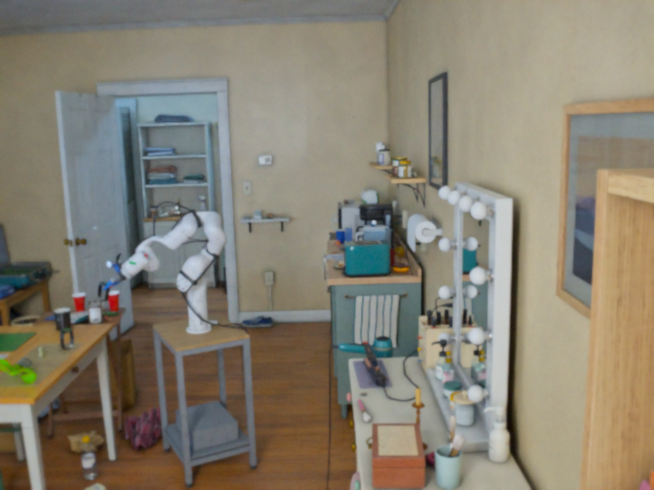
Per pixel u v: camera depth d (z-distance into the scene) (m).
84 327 3.240
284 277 5.683
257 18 5.237
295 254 5.646
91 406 4.045
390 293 3.650
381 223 4.715
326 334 5.388
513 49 1.832
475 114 2.328
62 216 5.570
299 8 4.906
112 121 5.330
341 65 5.355
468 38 2.394
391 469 1.679
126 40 5.304
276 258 5.652
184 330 3.217
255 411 3.930
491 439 1.808
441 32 2.939
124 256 5.562
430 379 2.369
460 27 2.526
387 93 5.399
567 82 1.429
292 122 5.438
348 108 5.421
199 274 3.041
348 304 3.660
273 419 3.814
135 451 3.452
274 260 5.655
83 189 4.843
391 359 2.657
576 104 1.331
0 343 2.988
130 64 5.340
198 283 3.119
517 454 1.900
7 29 5.233
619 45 1.164
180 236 2.998
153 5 4.589
